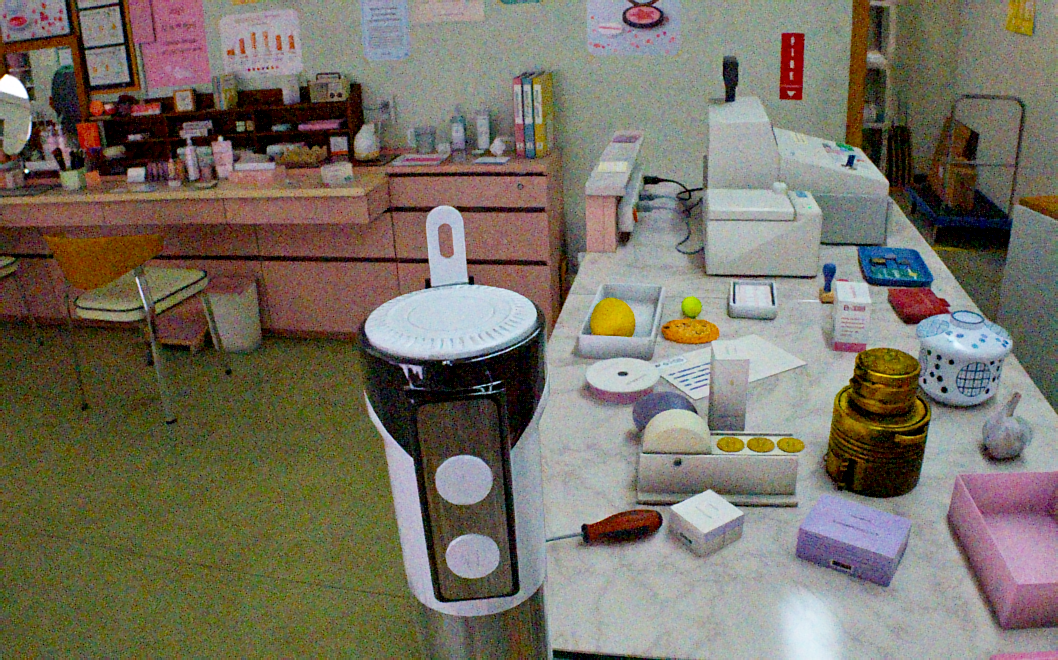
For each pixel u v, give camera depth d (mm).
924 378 943
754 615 640
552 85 3202
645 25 3067
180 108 3400
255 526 2231
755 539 732
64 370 3209
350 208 2938
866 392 766
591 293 1321
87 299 2735
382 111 3347
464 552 254
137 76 3463
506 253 3144
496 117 3305
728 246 1346
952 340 902
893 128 5323
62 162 3128
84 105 3519
